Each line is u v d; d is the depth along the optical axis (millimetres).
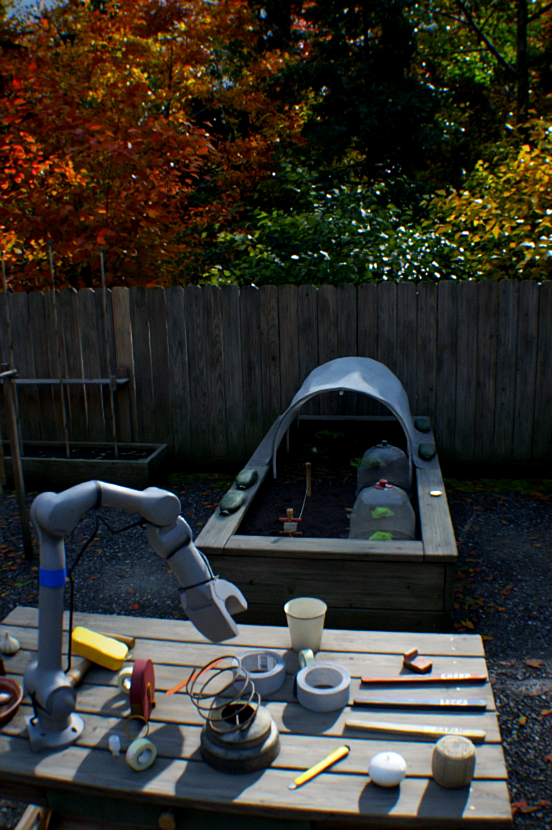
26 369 5608
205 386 5394
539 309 4863
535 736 2370
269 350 5249
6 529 4476
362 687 1429
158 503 1345
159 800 1137
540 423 5044
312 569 2909
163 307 5305
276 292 5141
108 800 1212
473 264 6564
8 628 1687
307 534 3259
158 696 1415
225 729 1202
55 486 5173
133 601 3507
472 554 3933
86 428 5639
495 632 3100
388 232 6289
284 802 1110
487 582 3584
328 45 15697
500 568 3735
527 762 2245
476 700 1342
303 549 2896
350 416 5173
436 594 2846
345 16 14962
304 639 1545
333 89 16391
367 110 14849
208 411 5436
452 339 5012
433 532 3016
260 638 1636
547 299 4838
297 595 2948
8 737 1274
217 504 4849
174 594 3577
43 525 1202
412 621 2890
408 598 2870
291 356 5233
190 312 5280
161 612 3399
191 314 5282
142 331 5375
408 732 1267
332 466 4291
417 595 2861
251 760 1181
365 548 2884
